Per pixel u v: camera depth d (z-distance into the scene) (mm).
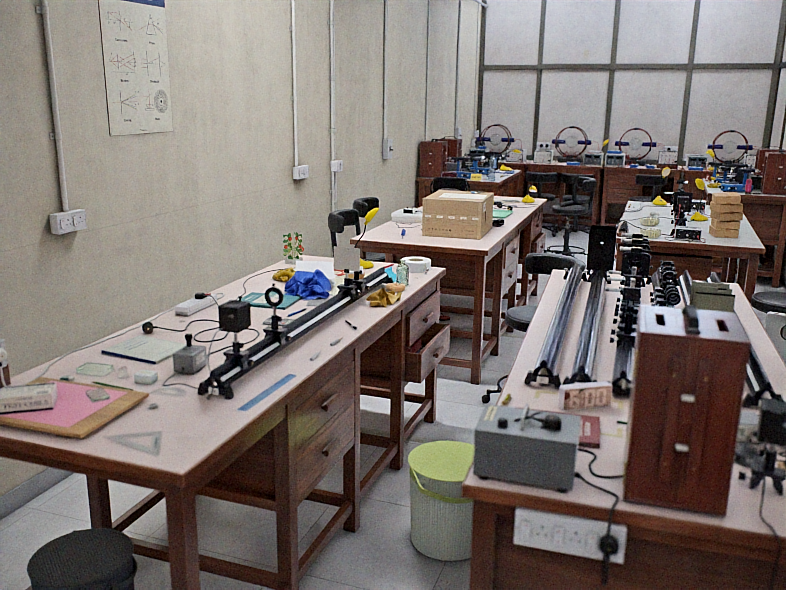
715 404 1625
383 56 6950
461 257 4581
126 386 2383
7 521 3206
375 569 2911
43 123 3231
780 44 9166
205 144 4385
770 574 1711
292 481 2506
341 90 6133
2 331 3134
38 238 3267
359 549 3036
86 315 3593
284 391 2358
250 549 3028
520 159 9997
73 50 3352
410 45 7635
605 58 9891
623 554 1717
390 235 4911
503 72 10374
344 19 6052
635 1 9611
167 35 3961
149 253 3995
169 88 4014
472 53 10034
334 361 2683
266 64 4956
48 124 3258
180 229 4235
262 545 3055
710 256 4894
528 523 1764
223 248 4679
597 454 1974
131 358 2619
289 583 2588
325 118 5896
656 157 9969
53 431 2028
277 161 5227
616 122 10033
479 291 4591
